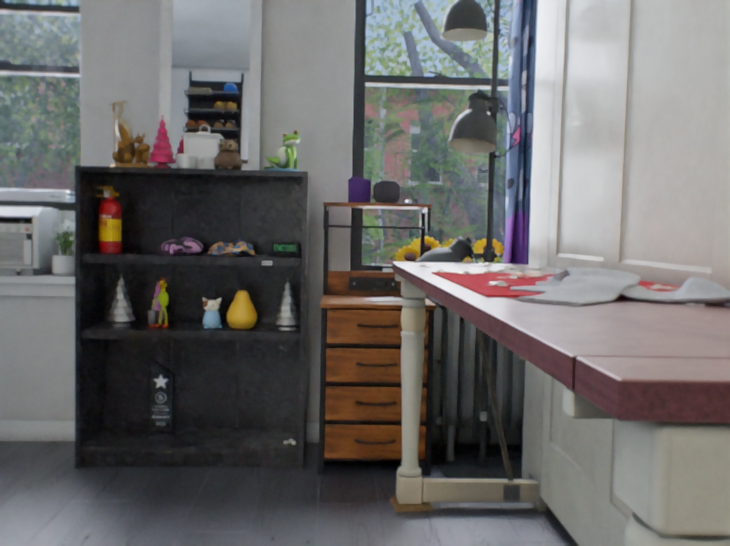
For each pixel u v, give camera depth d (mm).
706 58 1278
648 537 492
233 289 2770
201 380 2785
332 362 2470
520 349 699
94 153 2783
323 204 2602
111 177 2721
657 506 474
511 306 918
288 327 2575
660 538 486
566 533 2054
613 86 1681
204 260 2504
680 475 468
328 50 2797
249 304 2575
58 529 2013
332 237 2840
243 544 1936
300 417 2538
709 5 1272
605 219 1712
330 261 2845
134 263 2494
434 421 2900
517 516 2168
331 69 2801
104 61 2764
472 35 2499
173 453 2547
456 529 2062
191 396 2787
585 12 1902
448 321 2656
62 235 2822
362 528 2054
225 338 2523
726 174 1191
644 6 1539
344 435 2486
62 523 2054
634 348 590
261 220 2759
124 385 2774
